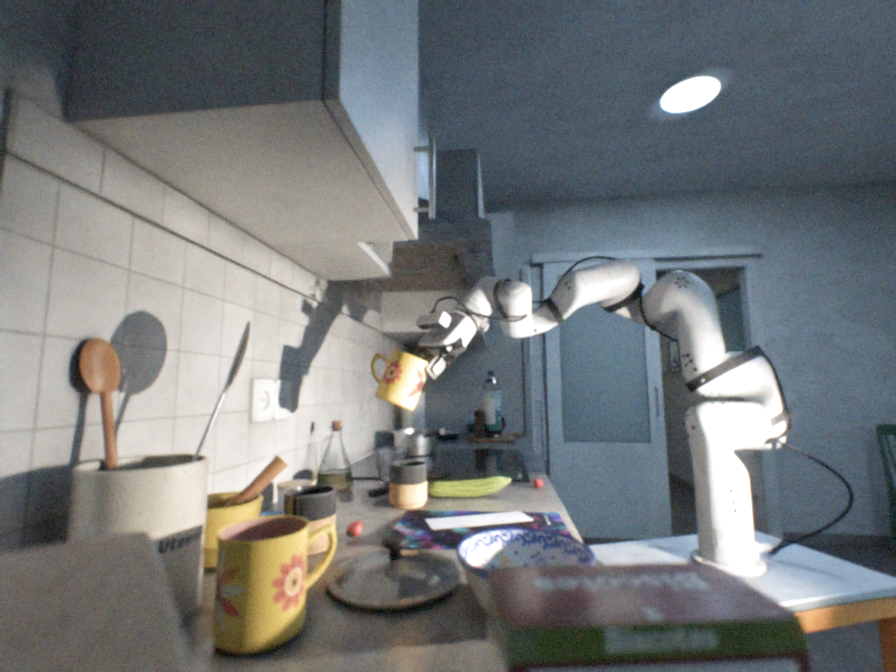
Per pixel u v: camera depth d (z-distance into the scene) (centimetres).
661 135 278.8
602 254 353.8
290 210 75.4
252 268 86.7
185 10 50.2
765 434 83.5
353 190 68.0
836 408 327.1
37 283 46.4
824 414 327.6
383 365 183.3
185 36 49.8
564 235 366.8
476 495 97.0
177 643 13.0
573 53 210.1
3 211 43.3
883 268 334.3
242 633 39.4
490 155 301.4
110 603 15.4
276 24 48.5
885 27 196.0
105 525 42.0
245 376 83.9
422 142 155.8
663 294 95.2
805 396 330.6
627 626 20.5
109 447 49.6
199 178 63.9
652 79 228.1
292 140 54.3
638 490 332.0
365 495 99.3
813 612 70.9
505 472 122.5
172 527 44.8
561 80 228.5
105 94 50.2
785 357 335.4
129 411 57.6
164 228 64.3
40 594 16.1
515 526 76.0
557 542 52.6
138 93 49.7
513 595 23.4
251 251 86.8
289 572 41.8
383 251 121.3
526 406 241.3
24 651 12.5
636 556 89.4
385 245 121.4
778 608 21.8
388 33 69.1
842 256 338.8
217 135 53.1
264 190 67.8
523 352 245.4
